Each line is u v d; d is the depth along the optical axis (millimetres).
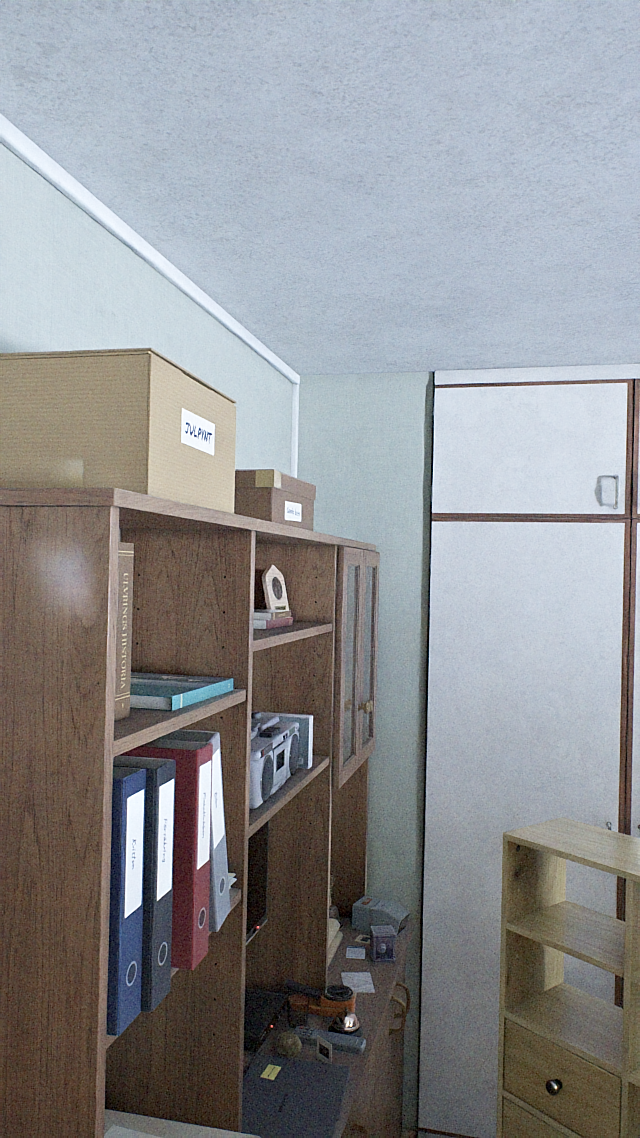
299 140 1303
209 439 1367
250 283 1954
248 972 2266
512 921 1586
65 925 1038
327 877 2218
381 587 2785
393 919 2594
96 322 1559
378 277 1895
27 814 1052
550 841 1546
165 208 1559
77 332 1495
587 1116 1442
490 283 1917
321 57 1092
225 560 1563
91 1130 1027
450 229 1624
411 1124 2743
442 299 2036
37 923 1047
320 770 2126
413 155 1341
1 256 1278
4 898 1059
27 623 1055
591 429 2614
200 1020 1566
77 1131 1032
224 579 1563
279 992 2245
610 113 1207
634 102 1178
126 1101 1599
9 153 1292
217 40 1062
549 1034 1504
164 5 998
